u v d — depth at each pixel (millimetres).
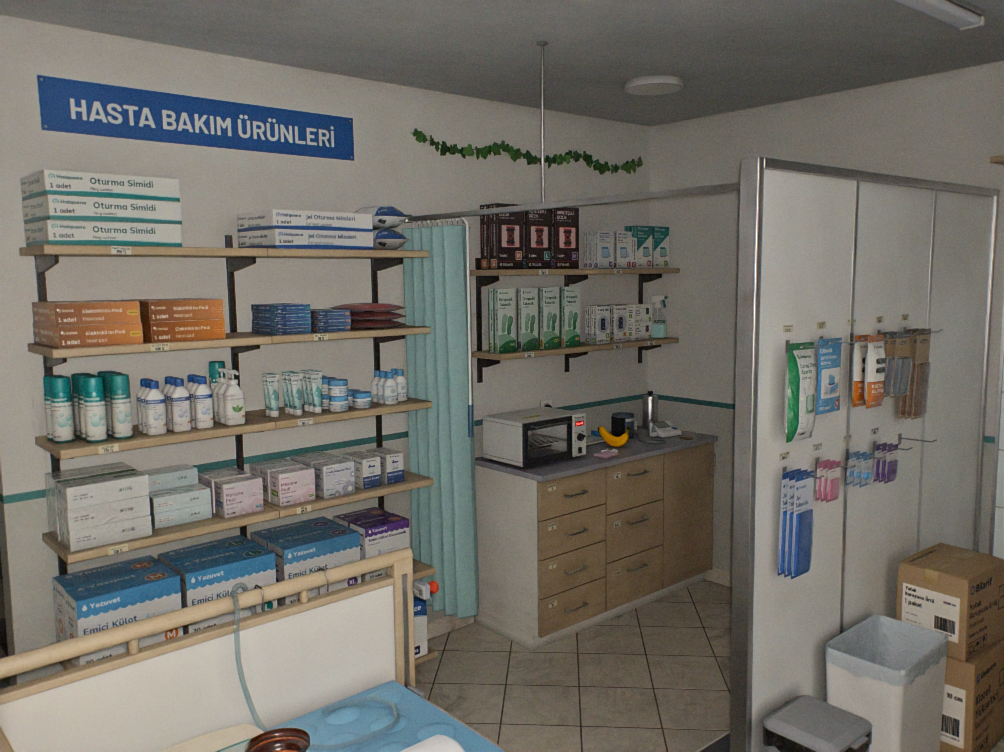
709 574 4849
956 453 3520
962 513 3613
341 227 3235
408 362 3770
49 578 2976
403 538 3611
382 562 2207
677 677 3707
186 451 3253
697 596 4622
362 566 2168
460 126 3988
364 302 3719
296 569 3245
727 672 3750
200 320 2910
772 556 2631
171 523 2989
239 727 1775
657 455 4384
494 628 4176
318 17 2769
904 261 3061
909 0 2546
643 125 4845
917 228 3107
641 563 4369
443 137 3928
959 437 3527
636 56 3306
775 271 2509
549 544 3905
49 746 1720
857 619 3047
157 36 2983
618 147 4725
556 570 3950
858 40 3144
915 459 3263
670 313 4894
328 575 2104
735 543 2558
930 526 3406
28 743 1694
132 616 2851
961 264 3392
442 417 3635
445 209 3969
